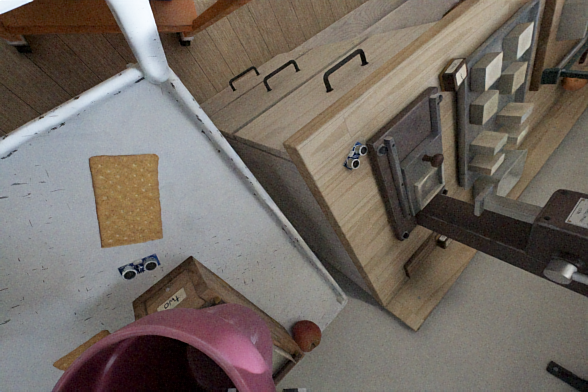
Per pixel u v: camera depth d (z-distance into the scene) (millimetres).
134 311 330
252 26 1035
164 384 223
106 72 824
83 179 267
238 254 425
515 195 762
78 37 760
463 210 485
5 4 108
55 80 763
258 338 204
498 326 580
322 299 631
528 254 381
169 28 719
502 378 518
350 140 371
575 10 601
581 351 502
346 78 504
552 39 649
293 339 562
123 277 312
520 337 552
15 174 236
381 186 449
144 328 147
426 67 416
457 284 676
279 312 547
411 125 418
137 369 202
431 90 423
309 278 568
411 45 411
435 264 710
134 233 312
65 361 317
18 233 252
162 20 691
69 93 791
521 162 757
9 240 250
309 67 679
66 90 785
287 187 518
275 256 479
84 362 149
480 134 628
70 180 261
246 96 728
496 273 658
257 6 1019
